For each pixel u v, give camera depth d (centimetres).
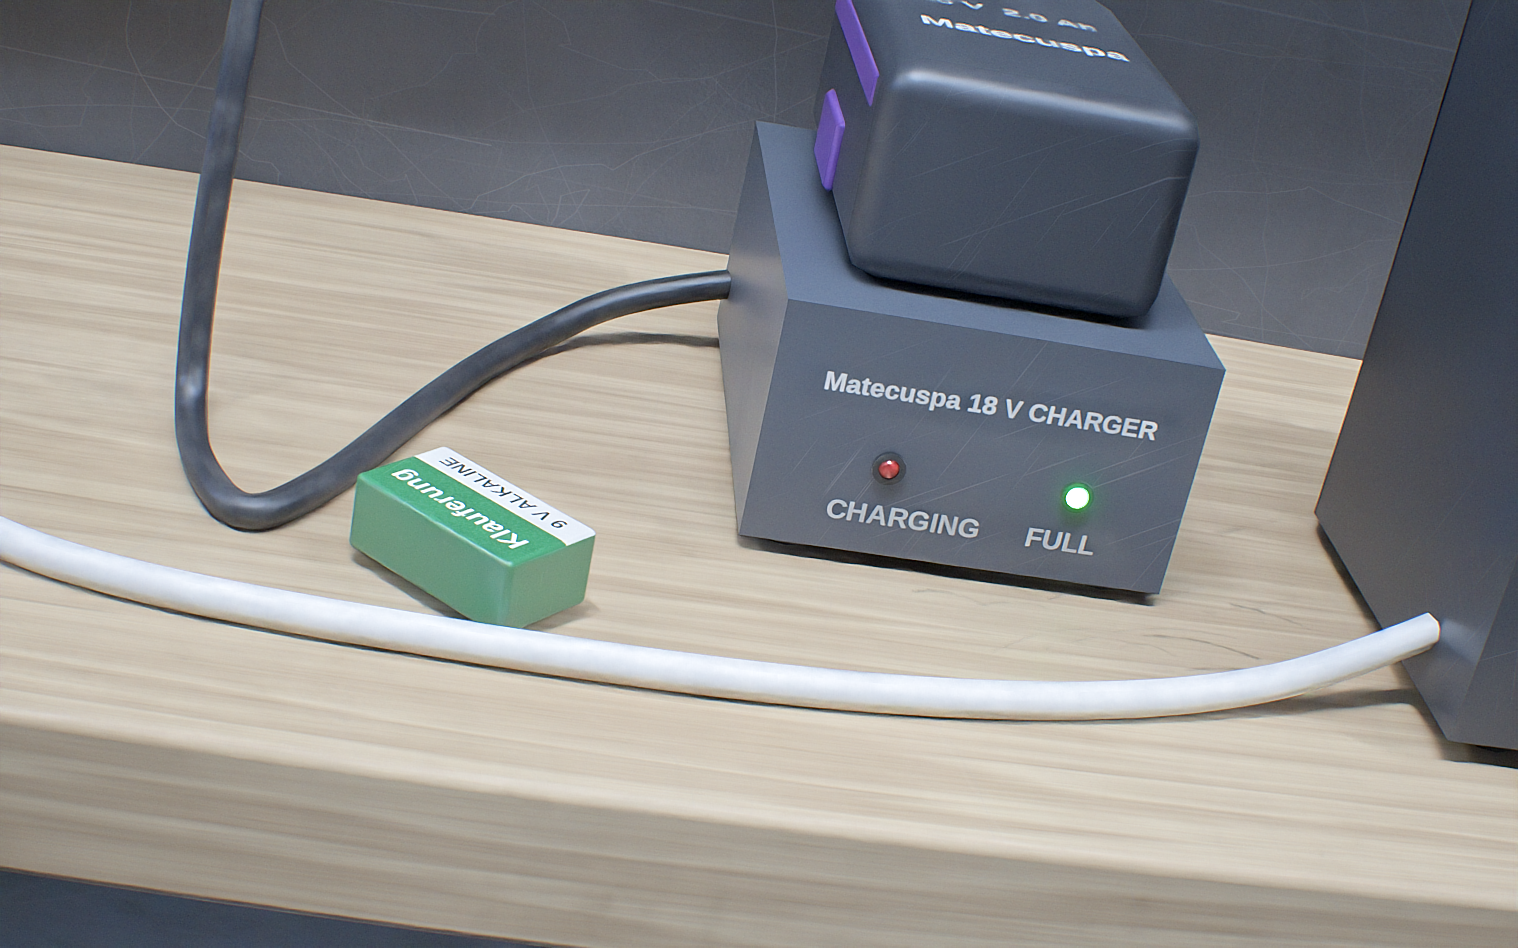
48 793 40.1
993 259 49.4
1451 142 51.9
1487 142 49.9
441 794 40.6
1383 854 44.0
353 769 40.3
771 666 44.8
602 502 51.5
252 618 43.4
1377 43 66.6
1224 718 47.9
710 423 56.7
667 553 49.9
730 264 60.7
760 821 41.3
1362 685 50.5
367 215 65.4
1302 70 66.8
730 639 47.0
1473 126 50.7
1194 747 46.5
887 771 43.4
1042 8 55.1
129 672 41.3
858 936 42.6
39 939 43.0
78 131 65.4
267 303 58.1
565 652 43.9
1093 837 42.6
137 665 41.6
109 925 43.0
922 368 49.0
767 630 47.6
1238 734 47.3
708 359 60.4
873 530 50.7
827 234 52.4
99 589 43.5
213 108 49.2
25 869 40.9
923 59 48.1
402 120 65.9
